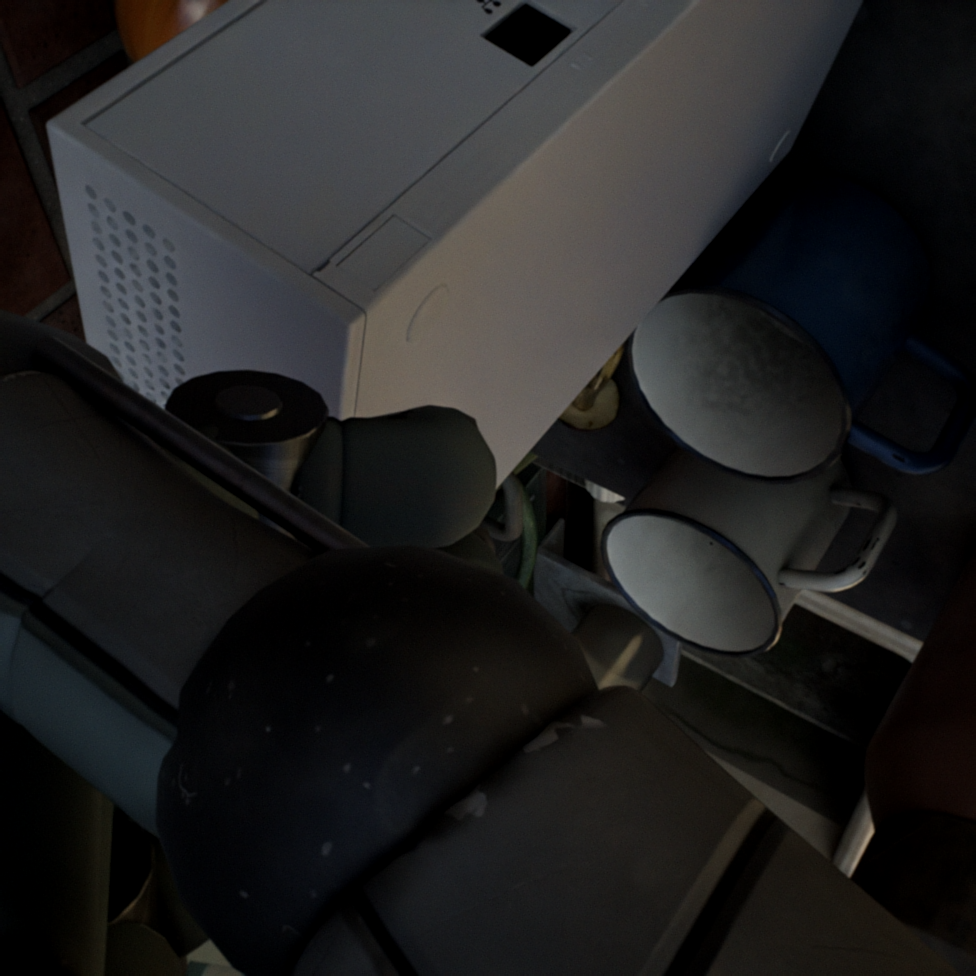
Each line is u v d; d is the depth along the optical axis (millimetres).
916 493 532
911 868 277
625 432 621
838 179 444
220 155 199
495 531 836
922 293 448
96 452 77
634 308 371
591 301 315
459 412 137
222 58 211
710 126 314
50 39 599
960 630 315
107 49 637
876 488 544
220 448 79
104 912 112
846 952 57
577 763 61
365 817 60
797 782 1796
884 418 514
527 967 54
